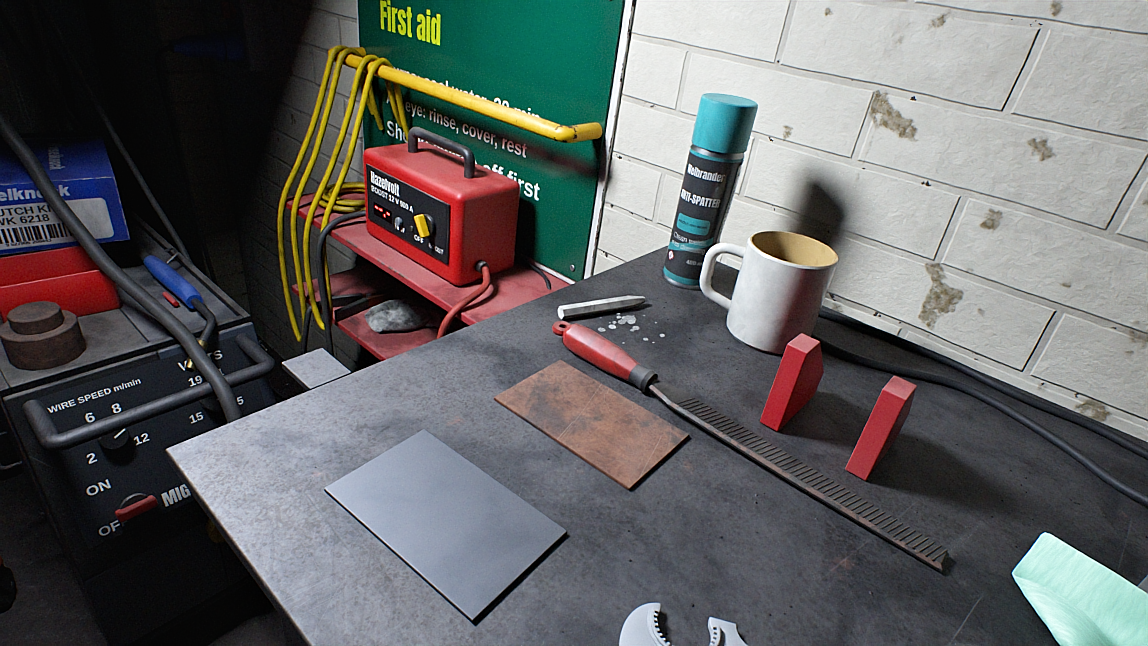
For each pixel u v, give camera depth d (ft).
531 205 3.251
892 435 1.490
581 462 1.425
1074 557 1.256
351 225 3.593
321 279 3.575
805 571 1.234
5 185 3.156
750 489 1.414
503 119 2.852
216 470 1.277
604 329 1.951
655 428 1.546
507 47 3.026
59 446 2.591
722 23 2.319
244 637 3.936
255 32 4.542
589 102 2.798
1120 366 1.840
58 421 2.851
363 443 1.394
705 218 2.135
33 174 3.173
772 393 1.576
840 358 1.970
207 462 1.293
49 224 3.339
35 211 3.278
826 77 2.136
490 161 3.359
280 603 1.048
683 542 1.260
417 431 1.449
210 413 3.326
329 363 1.633
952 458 1.599
